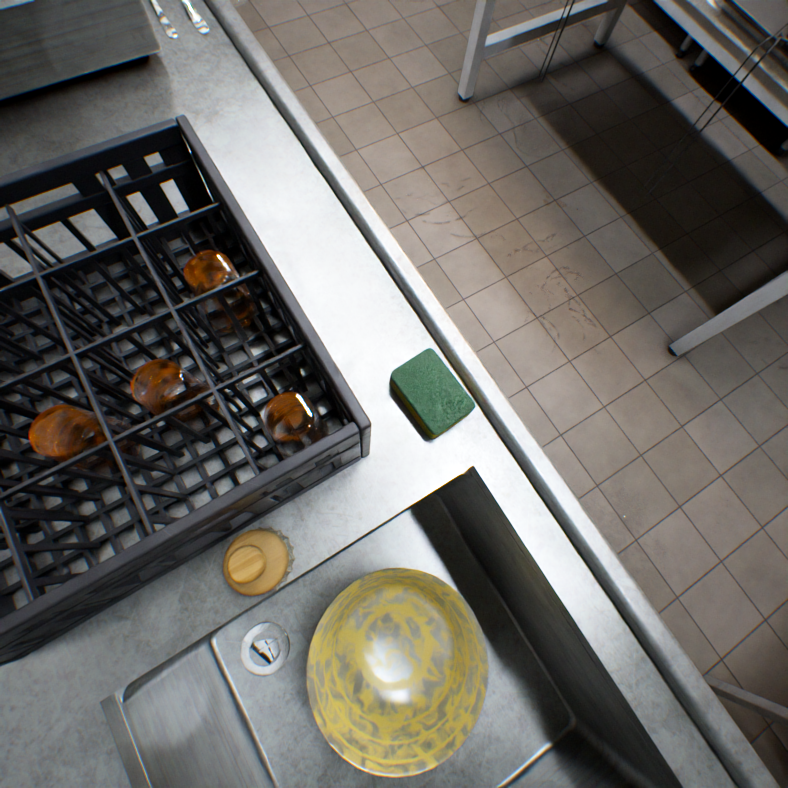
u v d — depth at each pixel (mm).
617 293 1667
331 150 626
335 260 594
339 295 578
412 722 656
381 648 716
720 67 2125
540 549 498
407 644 721
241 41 679
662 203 1825
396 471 512
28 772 400
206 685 620
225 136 645
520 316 1601
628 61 2084
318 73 1897
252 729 670
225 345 543
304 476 408
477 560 772
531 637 710
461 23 2072
